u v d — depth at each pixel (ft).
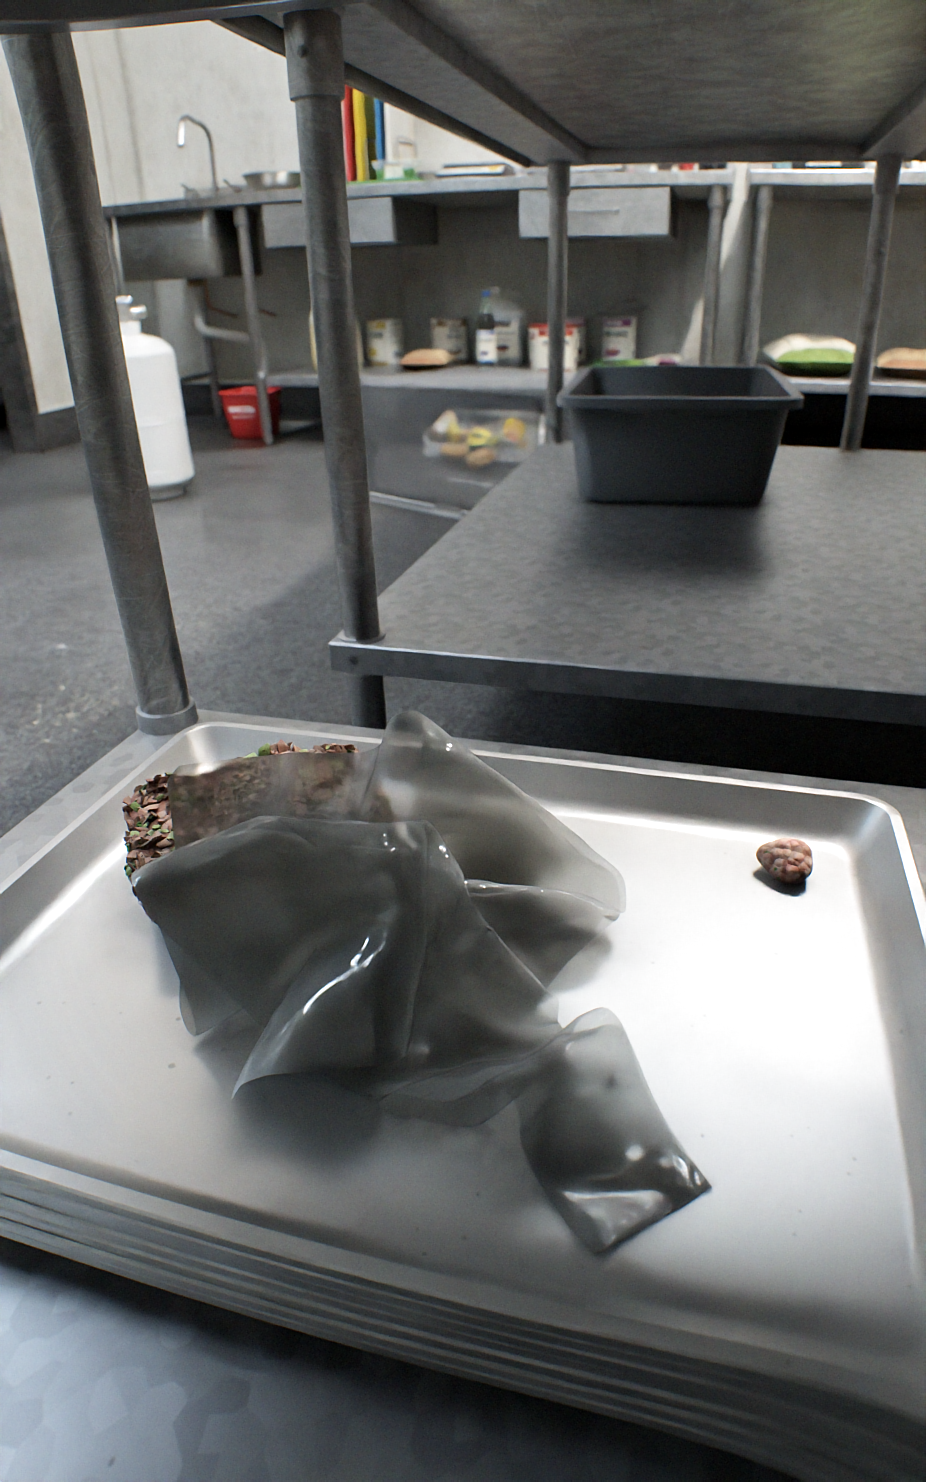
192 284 11.426
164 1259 0.970
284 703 4.504
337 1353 0.995
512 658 2.993
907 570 3.754
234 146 12.117
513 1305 0.836
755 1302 0.903
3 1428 0.940
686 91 3.952
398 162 10.677
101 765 2.255
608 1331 0.810
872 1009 1.272
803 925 1.440
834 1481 0.817
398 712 4.383
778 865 1.523
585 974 1.350
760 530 4.366
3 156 10.170
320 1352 0.996
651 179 8.919
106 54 11.643
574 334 10.525
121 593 2.226
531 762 1.781
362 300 12.672
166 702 2.371
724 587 3.603
